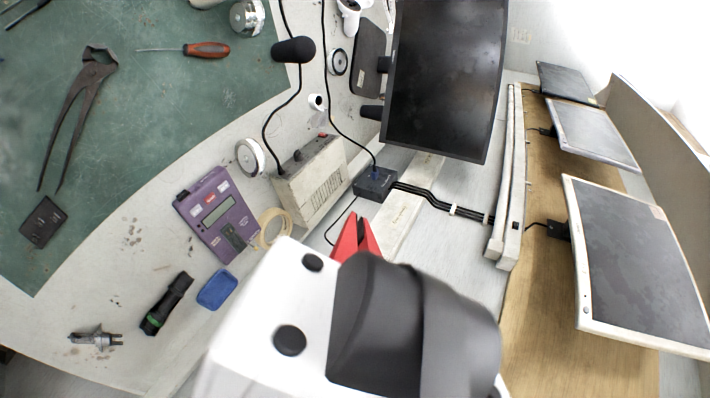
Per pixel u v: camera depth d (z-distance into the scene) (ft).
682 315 0.452
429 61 1.835
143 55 0.735
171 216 1.085
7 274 0.362
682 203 1.077
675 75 2.203
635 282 0.698
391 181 2.243
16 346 0.346
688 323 0.408
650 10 1.914
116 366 0.819
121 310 0.874
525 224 1.712
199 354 1.228
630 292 0.673
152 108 0.857
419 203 2.010
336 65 1.768
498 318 1.293
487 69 1.612
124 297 0.890
